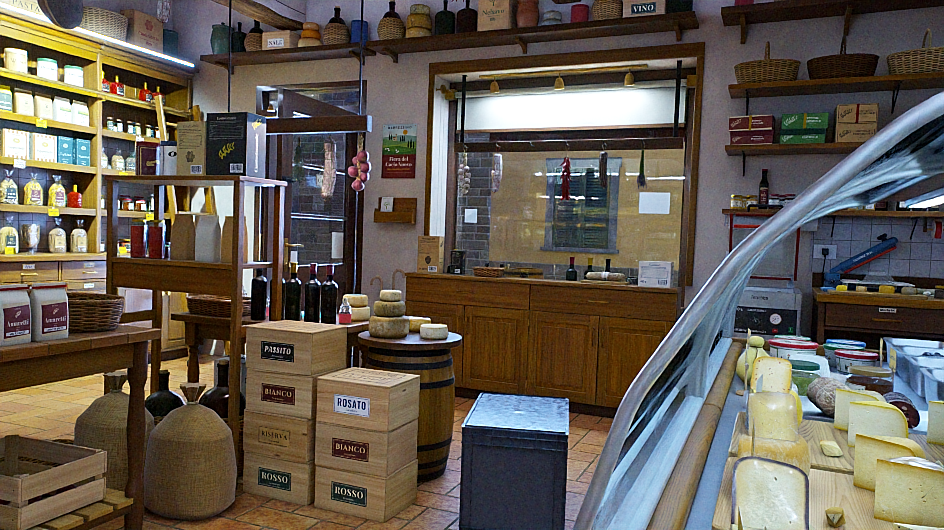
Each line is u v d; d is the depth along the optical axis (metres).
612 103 5.027
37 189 5.065
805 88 4.144
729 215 4.513
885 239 4.065
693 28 4.557
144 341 2.393
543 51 4.980
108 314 2.328
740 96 4.414
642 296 4.378
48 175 5.342
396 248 5.494
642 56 4.686
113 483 2.861
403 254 5.470
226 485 2.779
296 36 5.710
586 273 4.772
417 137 5.397
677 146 4.642
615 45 4.777
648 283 4.415
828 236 4.282
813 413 1.401
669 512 0.813
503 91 5.310
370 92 5.553
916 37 4.096
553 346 4.618
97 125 5.399
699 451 1.058
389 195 5.507
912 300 3.538
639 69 4.937
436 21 5.141
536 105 5.254
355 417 2.798
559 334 4.600
